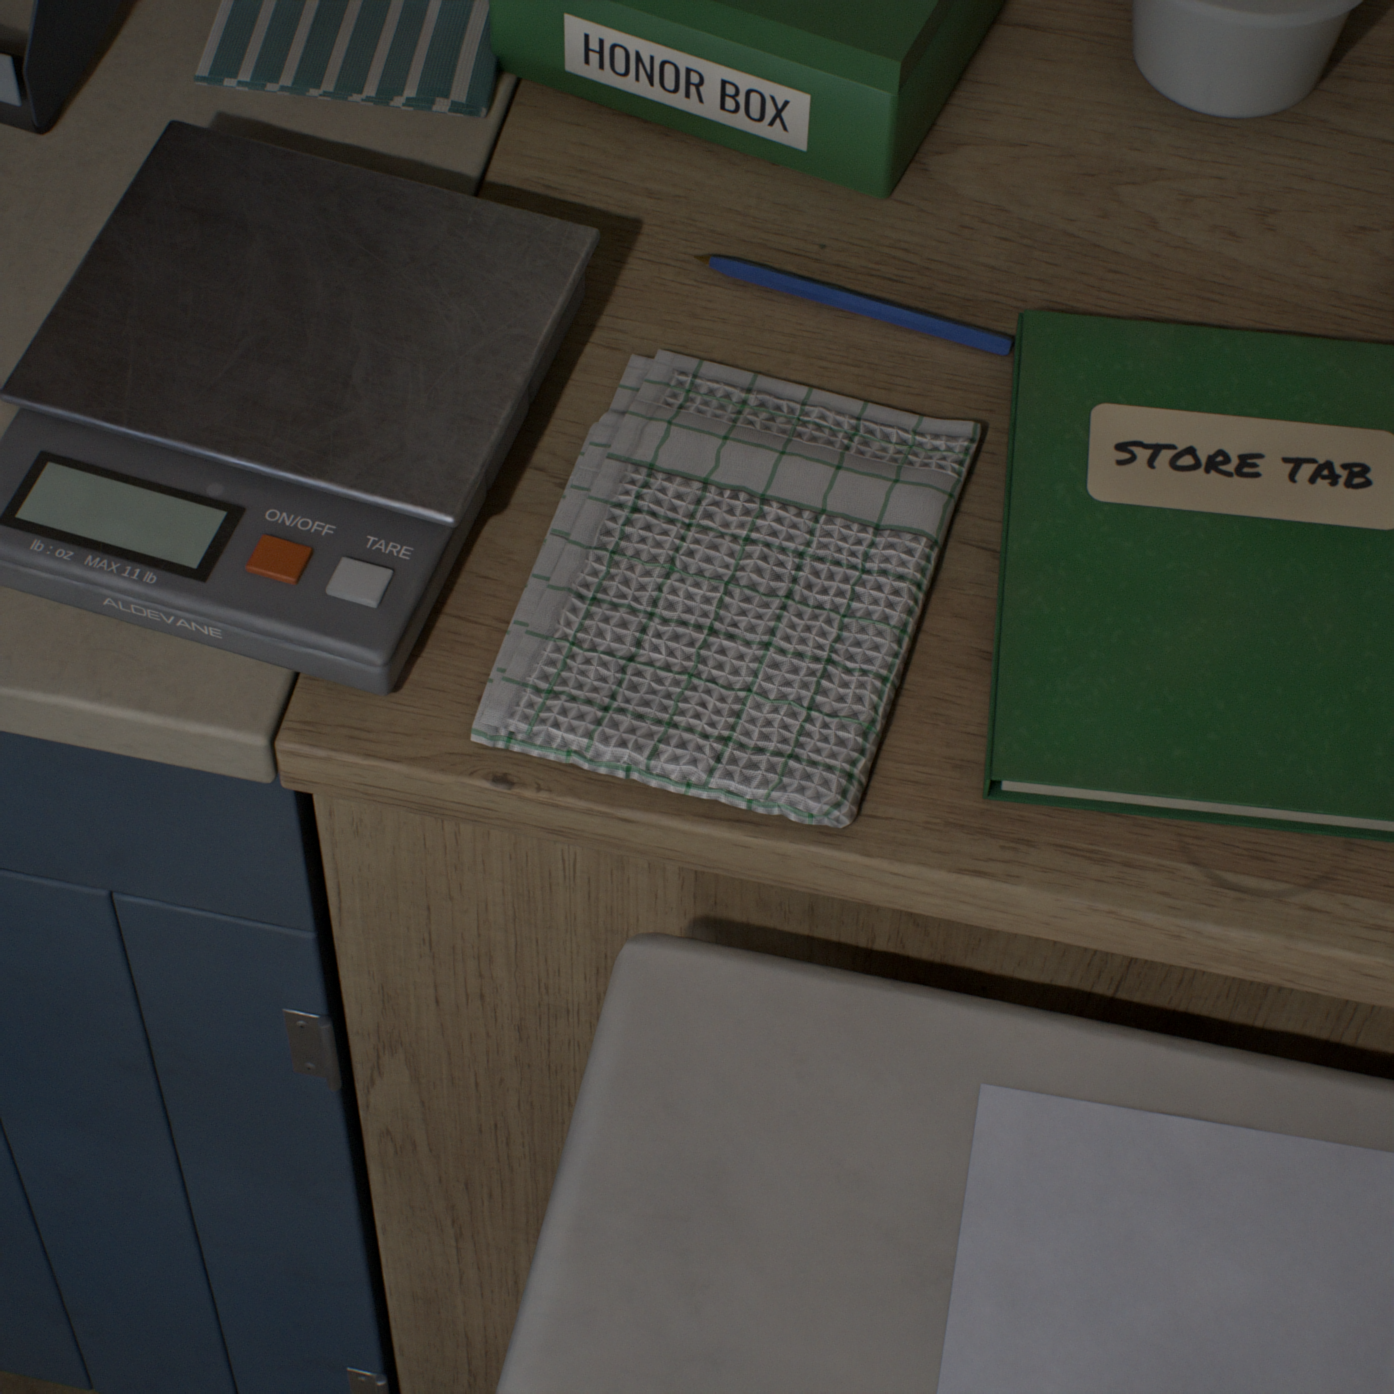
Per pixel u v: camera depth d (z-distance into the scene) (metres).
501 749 1.195
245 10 1.435
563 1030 1.389
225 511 1.219
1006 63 1.431
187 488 1.227
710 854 1.188
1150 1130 1.157
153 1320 1.771
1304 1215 1.137
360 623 1.188
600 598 1.226
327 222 1.300
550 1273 1.120
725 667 1.207
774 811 1.176
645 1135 1.153
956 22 1.377
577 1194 1.139
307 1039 1.448
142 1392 1.866
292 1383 1.801
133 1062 1.511
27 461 1.234
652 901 1.283
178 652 1.221
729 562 1.238
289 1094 1.501
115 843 1.344
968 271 1.351
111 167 1.380
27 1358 1.864
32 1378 1.989
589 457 1.273
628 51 1.373
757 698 1.198
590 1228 1.130
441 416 1.237
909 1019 1.184
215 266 1.284
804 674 1.205
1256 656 1.209
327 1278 1.668
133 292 1.274
